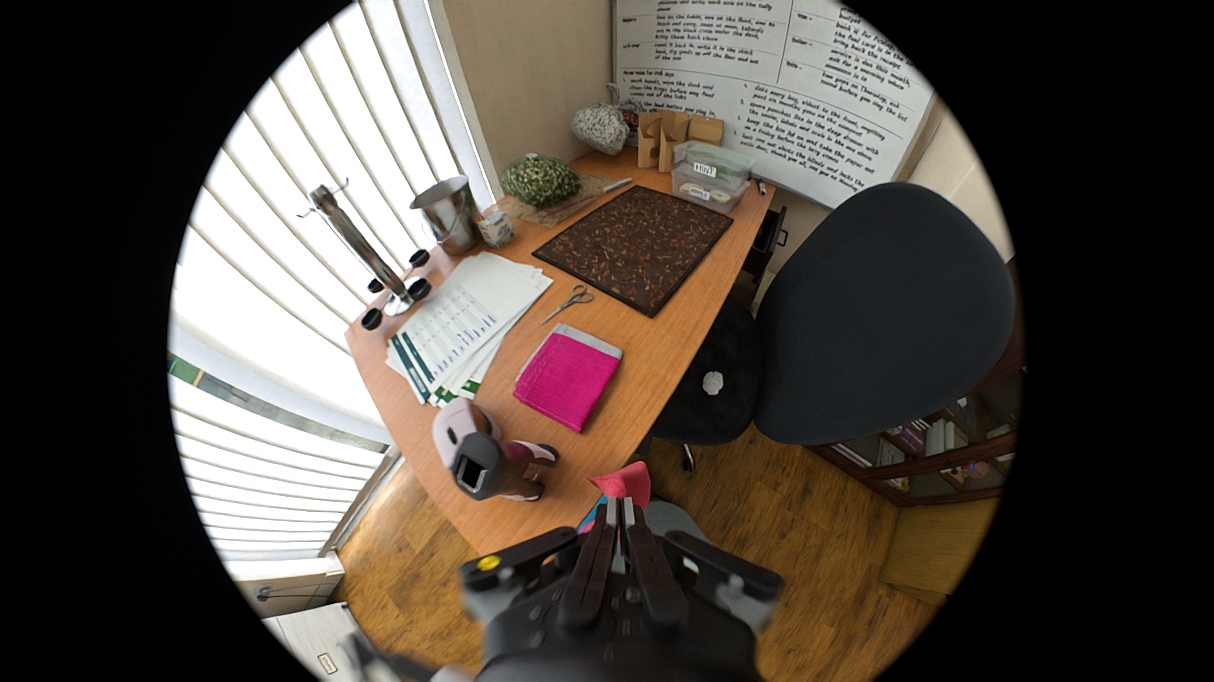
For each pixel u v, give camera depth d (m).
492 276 0.492
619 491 0.157
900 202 0.207
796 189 0.629
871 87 0.241
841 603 0.505
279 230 0.278
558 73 0.540
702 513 0.832
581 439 0.324
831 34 0.200
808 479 0.824
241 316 0.267
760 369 0.564
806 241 0.443
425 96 0.377
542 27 0.384
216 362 0.216
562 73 0.549
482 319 0.435
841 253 0.345
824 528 0.703
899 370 0.198
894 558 0.492
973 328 0.103
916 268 0.192
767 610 0.052
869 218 0.274
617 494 0.154
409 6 0.170
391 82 0.287
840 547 0.640
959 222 0.118
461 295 0.474
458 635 0.599
